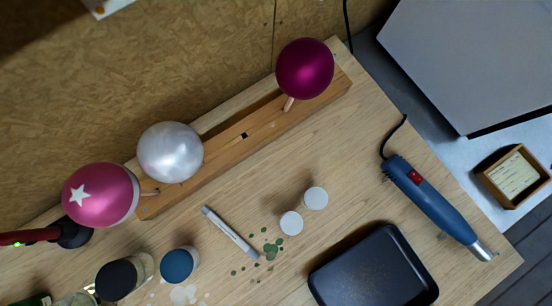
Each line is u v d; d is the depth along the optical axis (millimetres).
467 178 530
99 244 443
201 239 445
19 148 295
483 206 518
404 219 454
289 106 425
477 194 523
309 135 486
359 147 482
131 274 358
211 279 431
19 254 439
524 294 1219
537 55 348
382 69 583
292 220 388
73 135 330
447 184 467
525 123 557
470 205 459
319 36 505
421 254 441
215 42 338
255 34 375
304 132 488
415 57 518
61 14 202
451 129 553
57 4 194
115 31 241
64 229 400
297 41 287
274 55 463
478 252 406
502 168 525
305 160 476
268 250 441
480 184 528
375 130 489
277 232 448
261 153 478
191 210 456
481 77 429
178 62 329
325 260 438
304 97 310
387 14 620
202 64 362
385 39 558
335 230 449
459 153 542
